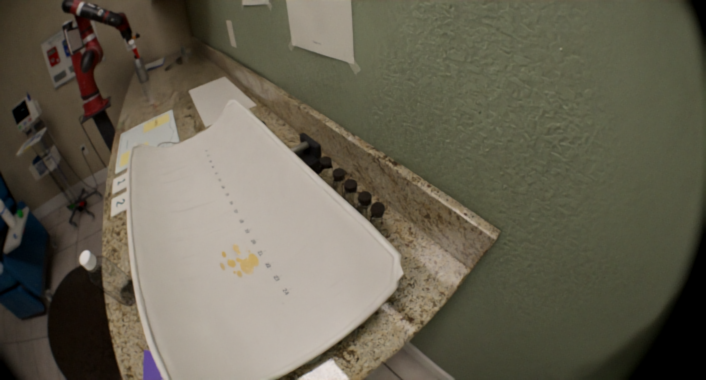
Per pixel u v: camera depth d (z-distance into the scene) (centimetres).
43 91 119.4
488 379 37.3
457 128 29.9
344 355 25.1
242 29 82.0
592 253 14.8
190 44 204.4
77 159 164.7
